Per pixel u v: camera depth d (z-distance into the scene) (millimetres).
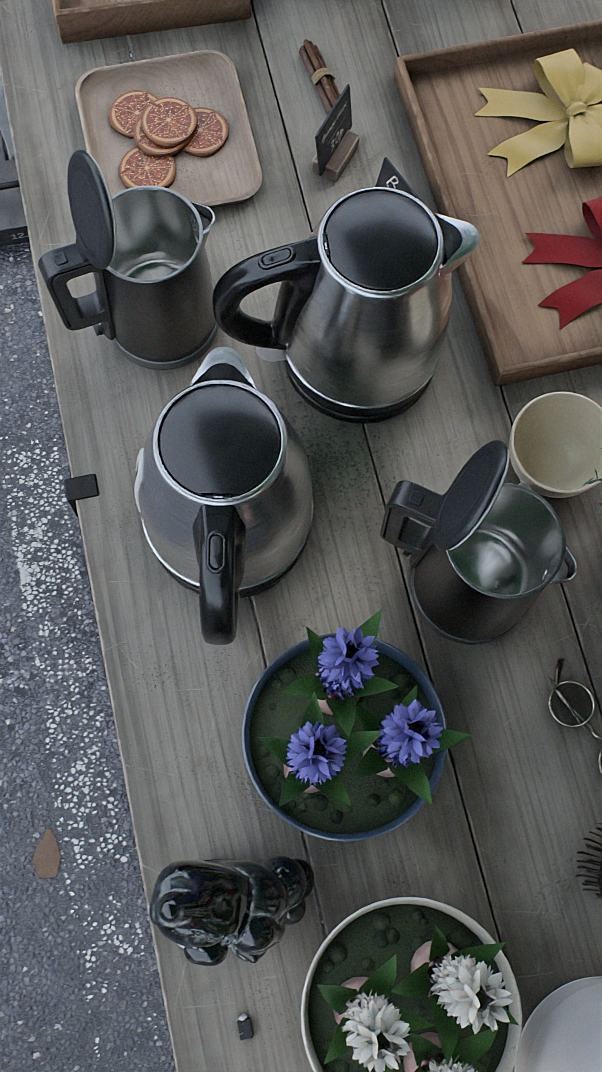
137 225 1003
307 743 740
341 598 1012
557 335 1094
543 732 979
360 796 889
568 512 1043
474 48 1171
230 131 1156
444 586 901
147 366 1072
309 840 945
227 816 950
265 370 1080
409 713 741
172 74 1176
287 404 1069
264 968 913
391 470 1051
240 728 973
